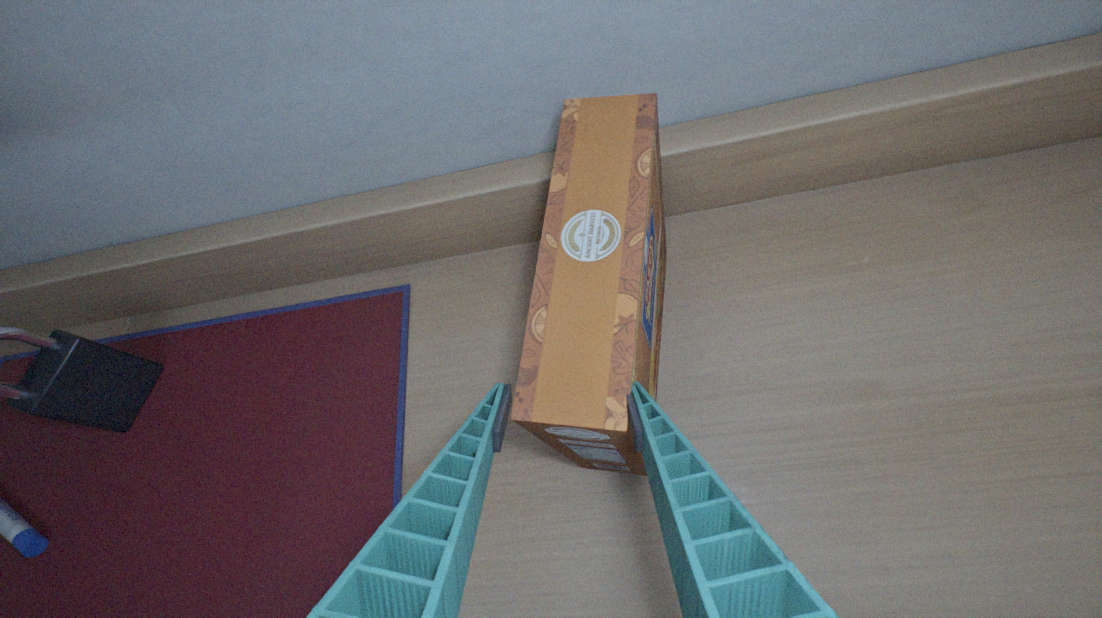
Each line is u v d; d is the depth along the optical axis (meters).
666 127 0.278
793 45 0.241
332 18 0.214
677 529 0.097
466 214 0.308
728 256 0.307
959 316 0.266
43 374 0.310
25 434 0.375
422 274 0.352
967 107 0.256
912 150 0.283
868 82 0.261
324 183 0.306
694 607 0.084
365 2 0.209
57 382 0.310
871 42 0.243
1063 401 0.242
